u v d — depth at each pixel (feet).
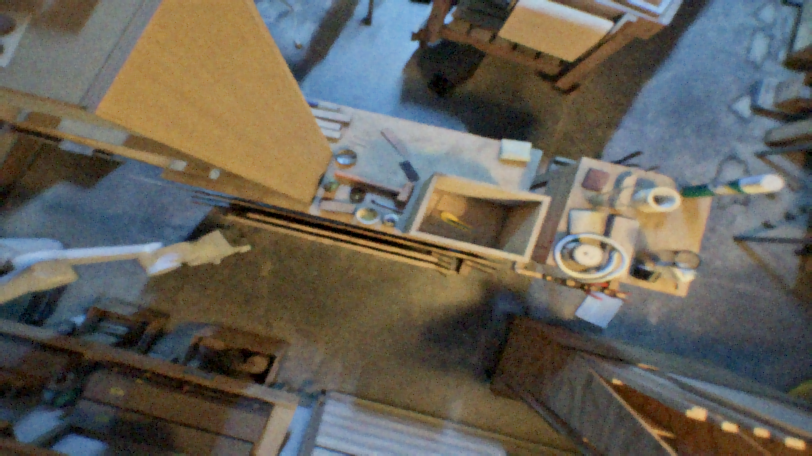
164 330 5.277
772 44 6.110
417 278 5.418
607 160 5.747
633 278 2.674
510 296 5.376
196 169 3.107
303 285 5.395
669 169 5.724
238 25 1.083
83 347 3.627
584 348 3.738
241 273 5.422
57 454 2.317
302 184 2.654
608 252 2.645
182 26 0.868
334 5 6.212
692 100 5.929
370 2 5.703
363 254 5.477
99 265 5.436
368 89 5.944
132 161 5.719
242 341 4.891
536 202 2.689
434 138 3.337
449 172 3.281
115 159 5.493
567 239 2.677
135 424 3.262
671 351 5.249
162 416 3.274
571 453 4.967
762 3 6.245
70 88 0.746
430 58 6.045
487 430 5.059
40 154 5.734
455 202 3.219
